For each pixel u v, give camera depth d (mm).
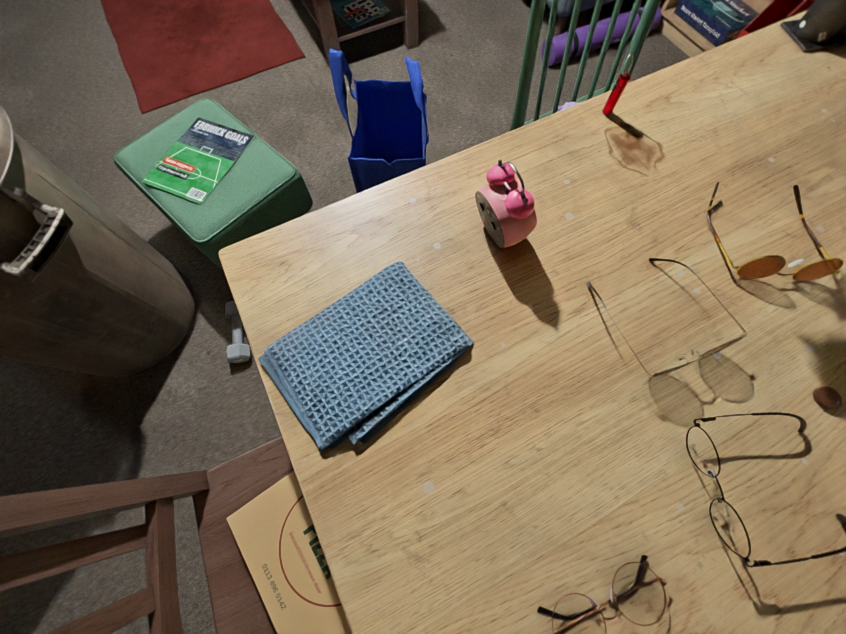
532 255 505
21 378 1209
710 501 392
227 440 1135
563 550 376
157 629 501
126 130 1615
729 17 1642
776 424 421
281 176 1078
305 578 587
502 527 384
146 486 550
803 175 554
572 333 463
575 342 458
